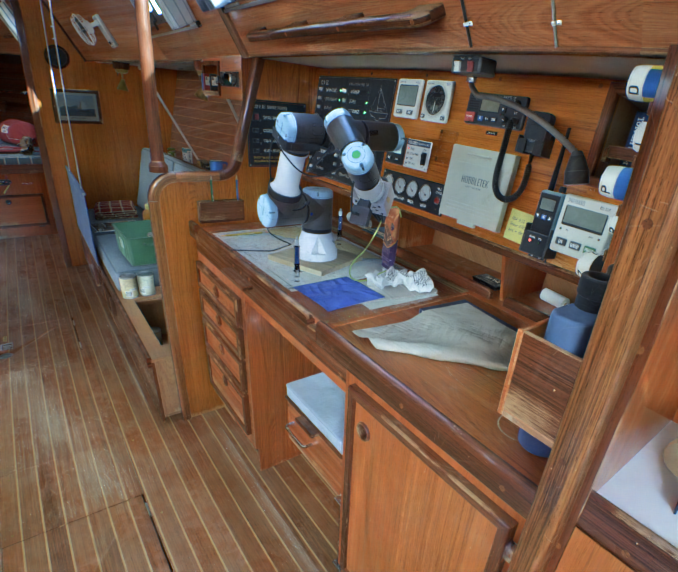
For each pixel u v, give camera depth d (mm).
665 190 345
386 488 902
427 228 1658
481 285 1271
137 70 2943
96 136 2952
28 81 2578
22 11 2420
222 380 1697
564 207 911
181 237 1555
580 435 461
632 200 562
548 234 962
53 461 1570
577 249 898
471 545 728
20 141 3420
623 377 435
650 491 587
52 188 2901
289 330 1122
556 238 930
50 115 2732
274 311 1169
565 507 508
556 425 487
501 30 720
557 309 479
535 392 499
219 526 1433
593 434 454
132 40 2202
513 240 1078
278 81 1543
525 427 522
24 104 4201
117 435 1735
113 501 1458
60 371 2054
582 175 741
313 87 1635
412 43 887
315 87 1635
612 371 418
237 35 1405
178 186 1477
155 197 1433
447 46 827
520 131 1025
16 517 1344
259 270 1255
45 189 3612
